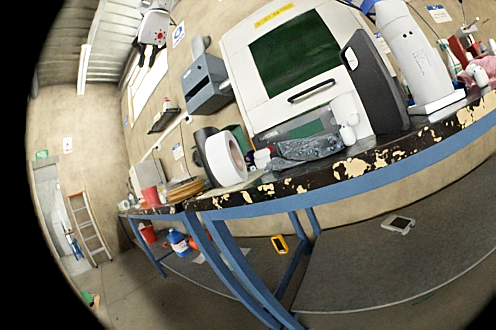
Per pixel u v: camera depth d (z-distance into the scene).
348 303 0.365
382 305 0.282
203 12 1.206
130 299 0.396
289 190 0.233
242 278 0.361
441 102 0.188
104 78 1.866
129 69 2.120
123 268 0.903
